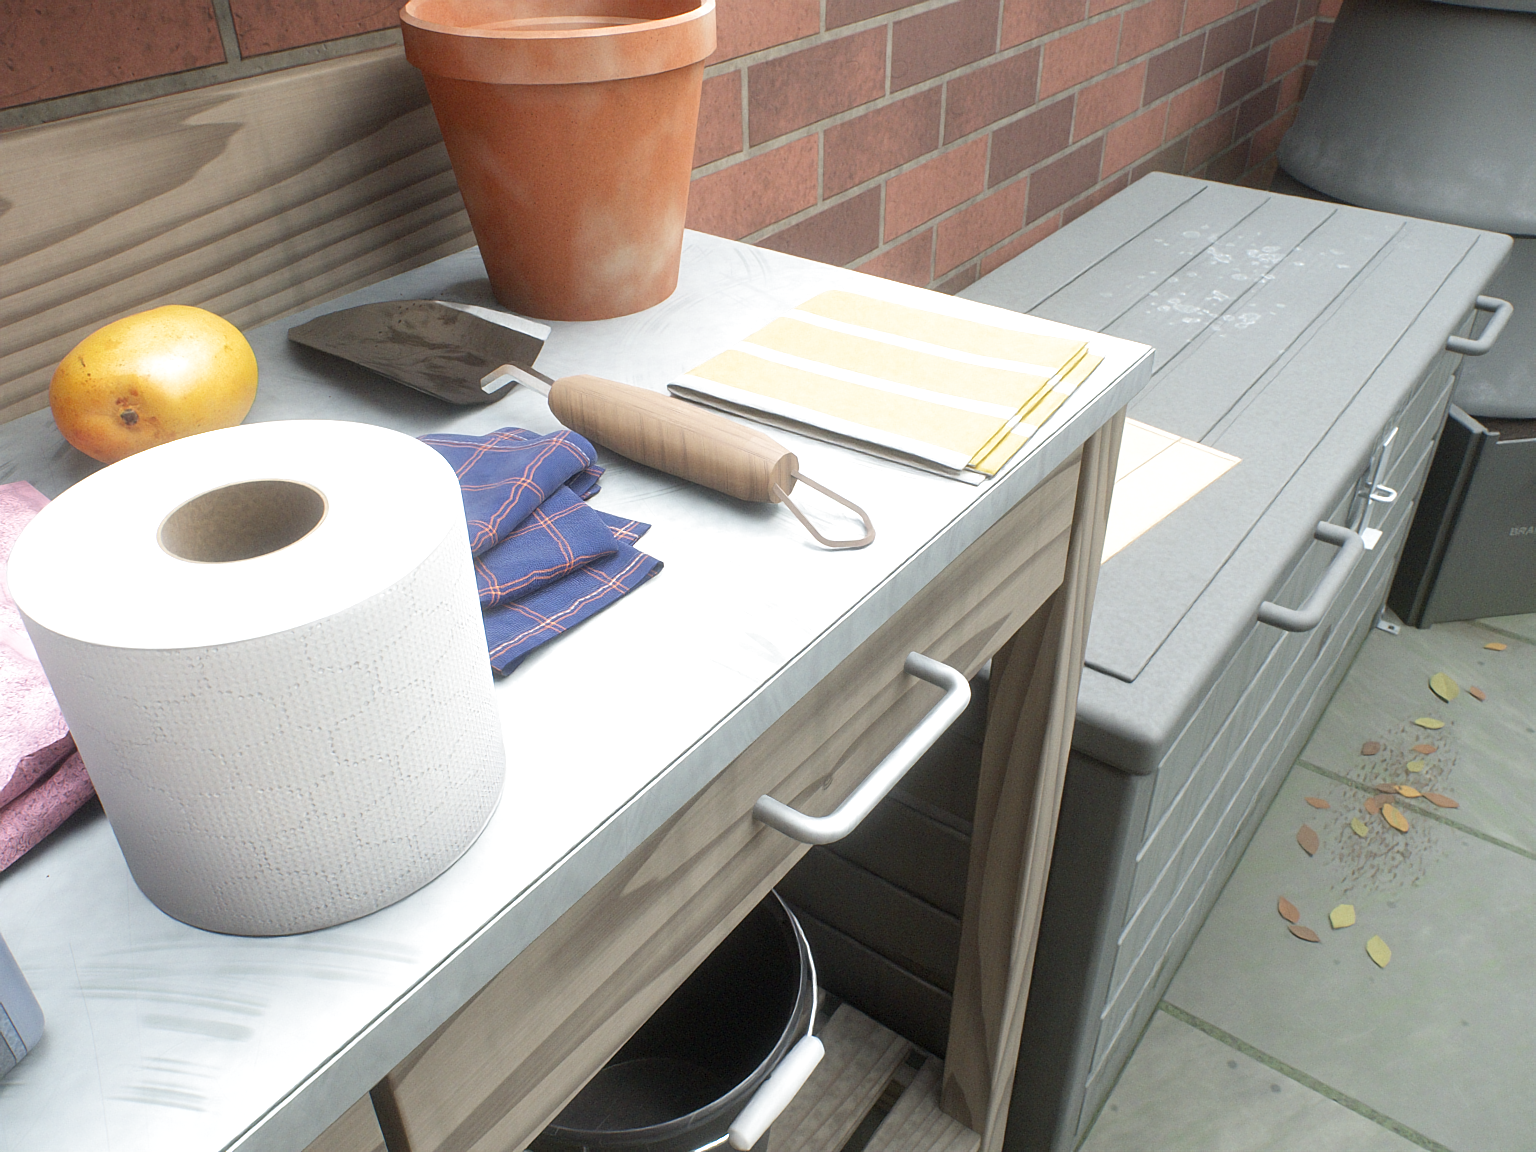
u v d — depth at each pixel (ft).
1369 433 3.706
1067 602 2.313
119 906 1.132
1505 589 6.088
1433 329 4.317
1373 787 5.214
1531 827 5.021
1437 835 4.988
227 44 2.195
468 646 1.121
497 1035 1.260
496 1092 1.294
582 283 2.179
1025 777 2.584
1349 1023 4.273
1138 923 3.361
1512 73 5.272
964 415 1.870
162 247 2.033
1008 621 2.107
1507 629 6.104
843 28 3.656
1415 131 5.554
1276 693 4.073
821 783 1.703
